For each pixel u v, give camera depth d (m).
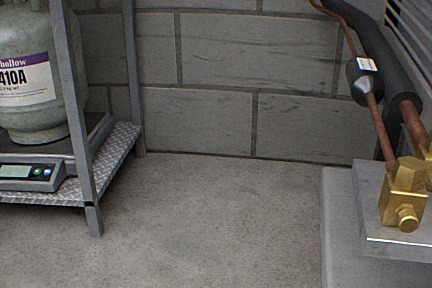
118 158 1.113
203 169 1.267
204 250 1.016
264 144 1.279
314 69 1.114
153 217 1.105
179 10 1.059
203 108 1.231
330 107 1.176
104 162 1.100
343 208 1.003
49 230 1.072
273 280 0.948
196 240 1.041
